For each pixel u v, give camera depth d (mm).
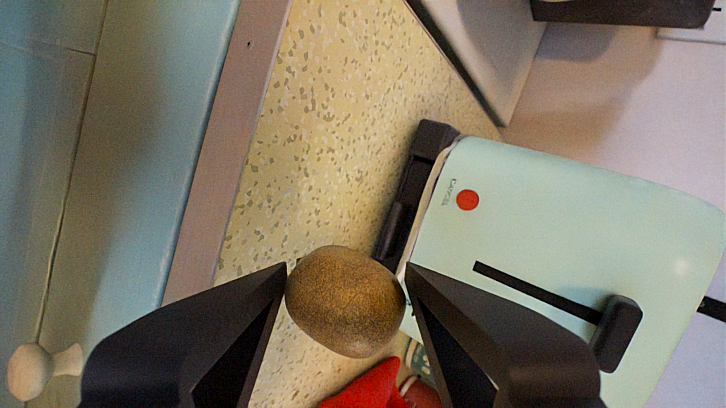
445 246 238
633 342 184
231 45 161
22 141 364
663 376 432
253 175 159
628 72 468
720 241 174
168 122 186
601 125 482
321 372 286
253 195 164
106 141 229
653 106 452
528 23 430
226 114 160
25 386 203
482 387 102
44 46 317
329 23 163
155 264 186
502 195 219
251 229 170
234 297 98
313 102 173
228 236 160
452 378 103
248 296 100
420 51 235
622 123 469
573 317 197
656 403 435
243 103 153
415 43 227
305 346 251
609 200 192
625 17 373
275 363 228
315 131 182
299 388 266
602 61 485
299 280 124
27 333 297
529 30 443
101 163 231
